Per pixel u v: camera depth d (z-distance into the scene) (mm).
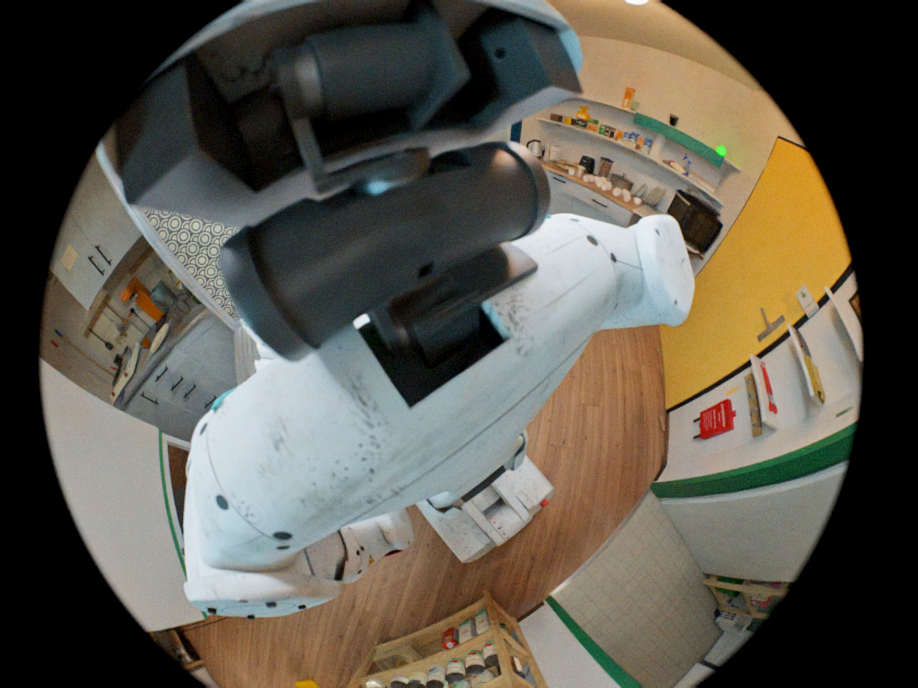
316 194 75
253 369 772
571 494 1137
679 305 137
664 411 1323
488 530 777
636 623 557
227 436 68
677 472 927
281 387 79
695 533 699
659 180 1235
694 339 1157
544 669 324
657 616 530
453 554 1010
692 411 1031
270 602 62
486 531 775
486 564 970
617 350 1607
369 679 331
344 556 183
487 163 60
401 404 84
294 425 73
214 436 67
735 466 501
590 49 662
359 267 53
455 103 59
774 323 429
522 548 1004
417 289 97
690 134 682
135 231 364
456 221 61
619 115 1074
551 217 147
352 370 83
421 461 94
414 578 933
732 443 606
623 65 614
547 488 860
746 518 358
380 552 248
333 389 80
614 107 1001
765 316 475
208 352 1004
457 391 92
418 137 58
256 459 67
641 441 1241
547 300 106
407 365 205
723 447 663
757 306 559
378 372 84
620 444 1252
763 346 507
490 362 96
